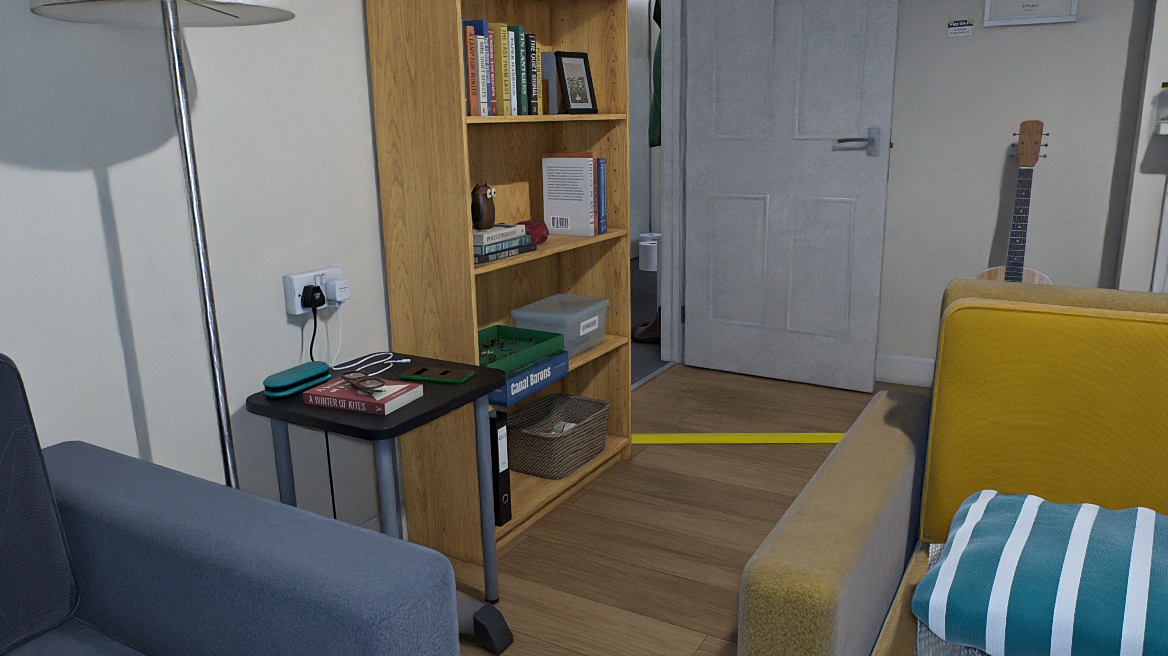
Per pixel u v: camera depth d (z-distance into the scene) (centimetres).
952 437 129.7
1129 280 273.8
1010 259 294.2
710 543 224.0
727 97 342.9
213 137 164.8
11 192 134.3
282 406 167.0
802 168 333.3
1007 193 316.4
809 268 340.5
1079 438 120.8
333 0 186.7
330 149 190.8
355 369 191.0
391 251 206.0
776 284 349.8
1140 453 117.2
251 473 181.5
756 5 328.4
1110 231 302.3
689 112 353.4
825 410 322.0
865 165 320.2
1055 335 121.4
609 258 266.2
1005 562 91.3
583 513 242.4
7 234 134.5
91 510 116.9
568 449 246.7
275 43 174.8
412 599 95.7
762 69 332.8
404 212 201.1
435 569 99.8
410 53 189.6
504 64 202.5
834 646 95.9
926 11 316.3
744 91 338.6
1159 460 116.1
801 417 315.1
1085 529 95.9
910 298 342.9
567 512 243.3
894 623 116.2
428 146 193.0
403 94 193.3
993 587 88.9
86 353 147.7
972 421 127.9
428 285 202.5
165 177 157.0
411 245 202.4
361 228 201.8
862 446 130.9
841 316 338.1
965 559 94.0
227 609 103.5
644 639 183.4
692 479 263.6
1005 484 126.3
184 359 164.6
